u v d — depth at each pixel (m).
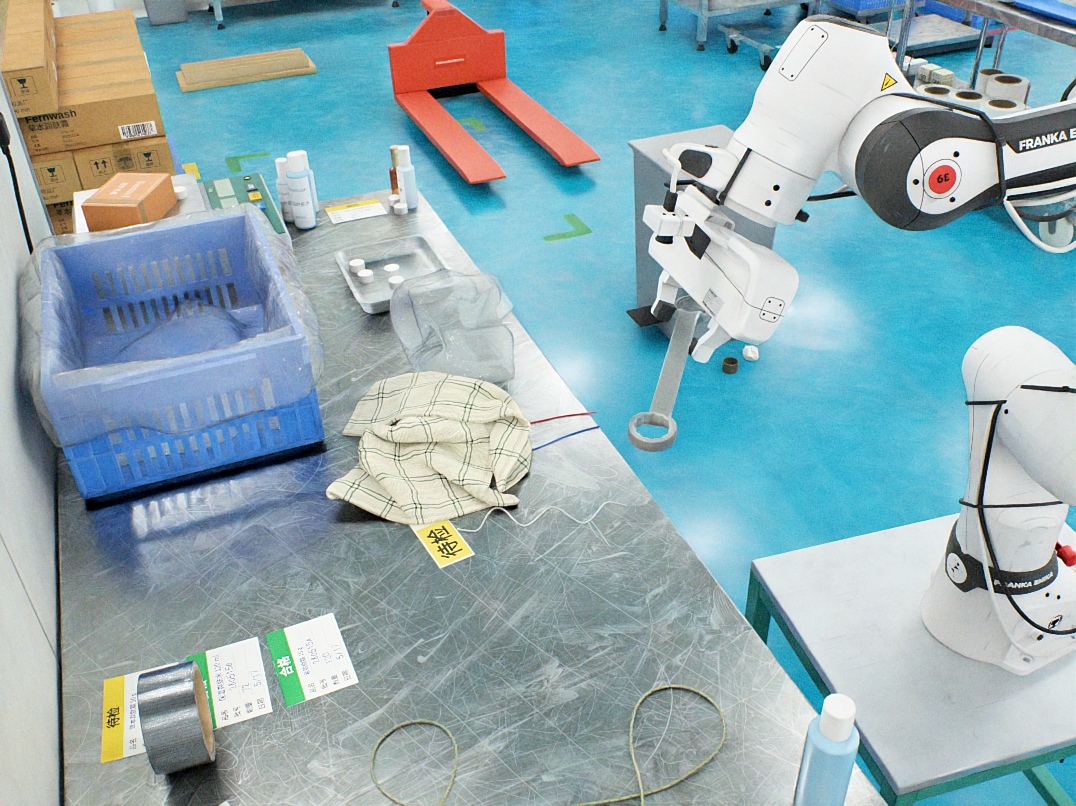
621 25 5.836
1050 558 1.213
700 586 1.134
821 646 1.295
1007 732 1.183
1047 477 1.050
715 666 1.042
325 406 1.439
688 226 0.925
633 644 1.069
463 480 1.260
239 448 1.342
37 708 0.951
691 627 1.086
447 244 1.842
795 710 0.996
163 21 6.125
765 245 2.878
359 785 0.942
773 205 0.913
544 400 1.435
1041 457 1.053
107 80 3.099
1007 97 3.711
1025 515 1.157
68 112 2.933
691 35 5.635
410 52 4.624
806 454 2.599
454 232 3.705
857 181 0.876
